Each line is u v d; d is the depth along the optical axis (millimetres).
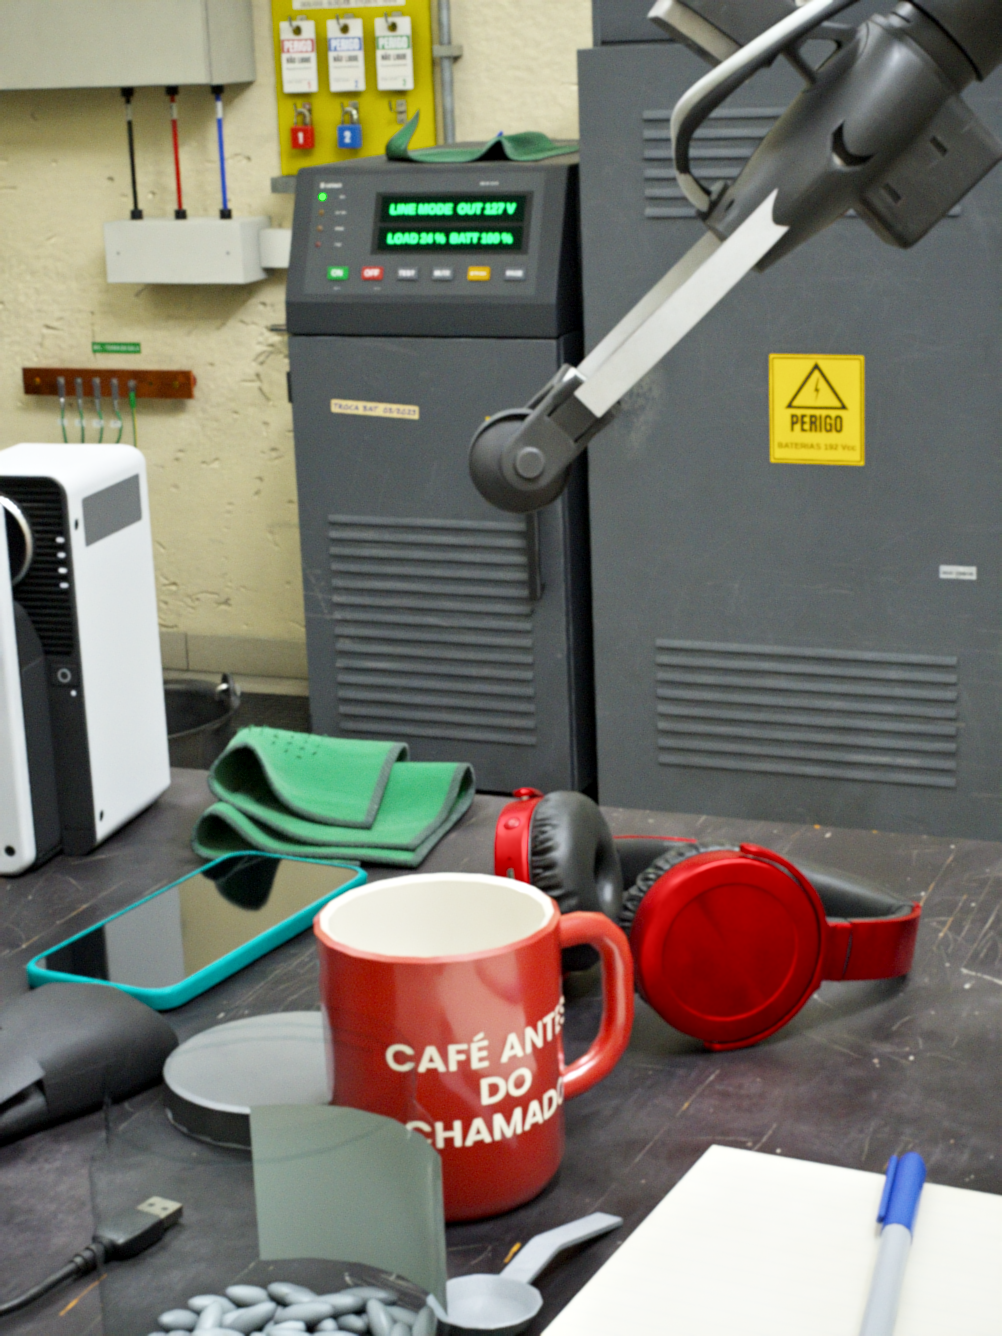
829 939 918
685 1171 825
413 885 838
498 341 3295
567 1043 931
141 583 1197
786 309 3097
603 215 3158
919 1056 906
